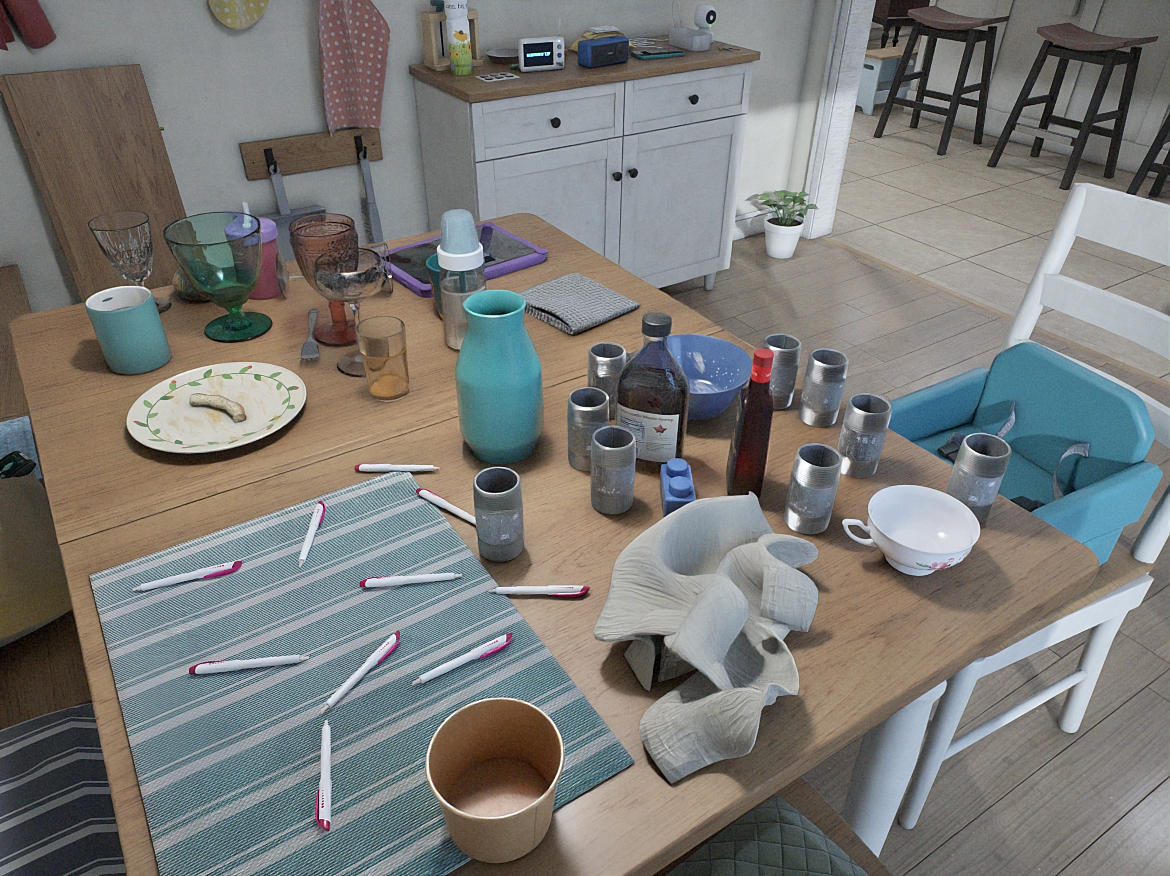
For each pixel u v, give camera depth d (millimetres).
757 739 697
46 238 2220
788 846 906
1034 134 4172
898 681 746
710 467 1000
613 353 1072
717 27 3023
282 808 643
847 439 965
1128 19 4128
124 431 1052
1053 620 1240
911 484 976
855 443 958
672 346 1132
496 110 2308
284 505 937
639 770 672
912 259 3413
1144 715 1637
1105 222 1316
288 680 740
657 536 775
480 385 931
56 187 2106
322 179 2523
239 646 771
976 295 3143
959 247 3514
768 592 770
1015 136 4719
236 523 912
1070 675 1486
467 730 642
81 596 824
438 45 2519
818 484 862
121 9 2074
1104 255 3444
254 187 2431
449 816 586
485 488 857
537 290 1354
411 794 652
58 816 915
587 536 898
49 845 889
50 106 2046
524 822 580
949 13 4531
